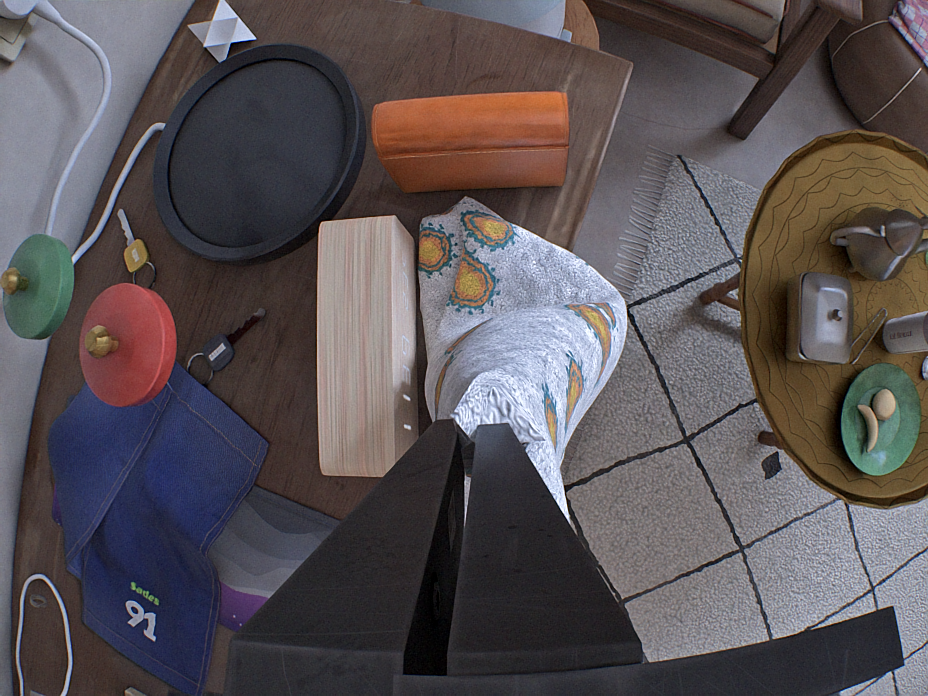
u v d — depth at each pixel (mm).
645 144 1202
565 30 719
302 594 62
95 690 410
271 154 401
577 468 1167
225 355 406
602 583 62
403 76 410
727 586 1108
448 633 89
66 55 335
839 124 1148
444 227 375
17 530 430
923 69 841
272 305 409
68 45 332
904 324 656
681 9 890
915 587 1036
